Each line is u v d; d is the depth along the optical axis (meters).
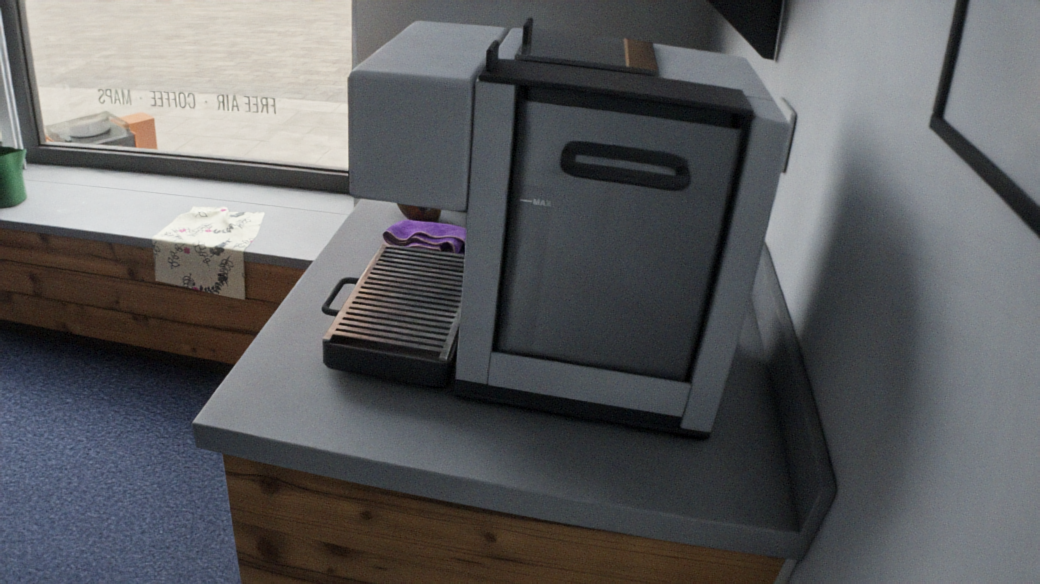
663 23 1.778
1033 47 0.335
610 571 0.757
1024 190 0.345
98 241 2.287
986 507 0.364
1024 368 0.348
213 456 2.131
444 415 0.816
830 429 0.668
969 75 0.417
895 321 0.550
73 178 2.619
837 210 0.731
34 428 2.224
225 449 0.813
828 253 0.748
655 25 1.787
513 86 0.647
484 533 0.780
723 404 0.820
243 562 0.924
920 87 0.528
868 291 0.620
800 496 0.672
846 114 0.720
